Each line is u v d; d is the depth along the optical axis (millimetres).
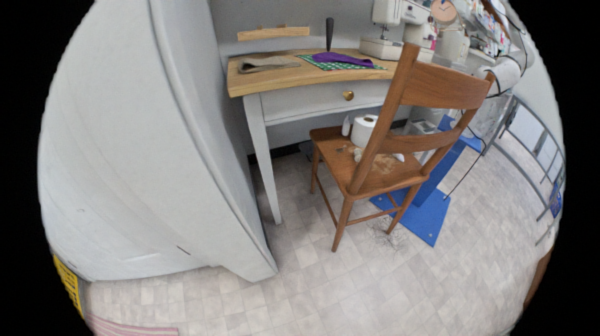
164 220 232
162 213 221
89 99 84
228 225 304
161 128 146
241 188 478
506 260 551
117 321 368
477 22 765
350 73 422
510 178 1041
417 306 552
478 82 216
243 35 499
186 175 197
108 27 57
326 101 497
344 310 589
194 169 196
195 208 242
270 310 595
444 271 642
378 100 567
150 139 147
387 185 509
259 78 381
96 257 378
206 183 218
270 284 676
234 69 486
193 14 232
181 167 186
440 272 643
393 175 539
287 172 1177
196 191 220
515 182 995
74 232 257
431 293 580
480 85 223
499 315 318
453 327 422
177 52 128
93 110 93
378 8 520
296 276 703
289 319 570
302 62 513
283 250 793
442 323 459
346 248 791
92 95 85
